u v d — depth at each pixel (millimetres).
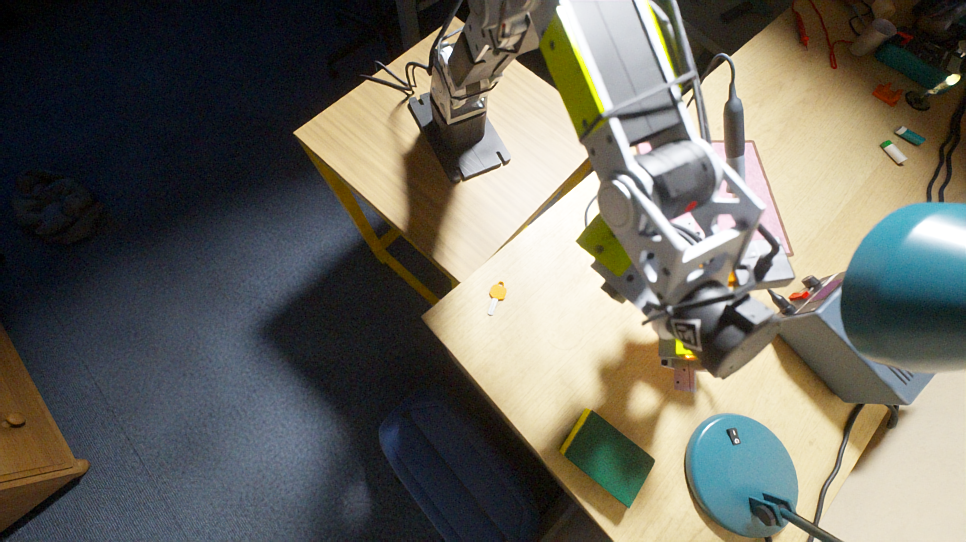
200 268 1285
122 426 1111
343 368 1208
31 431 965
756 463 465
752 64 734
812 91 720
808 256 597
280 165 1441
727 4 969
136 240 1303
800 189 640
